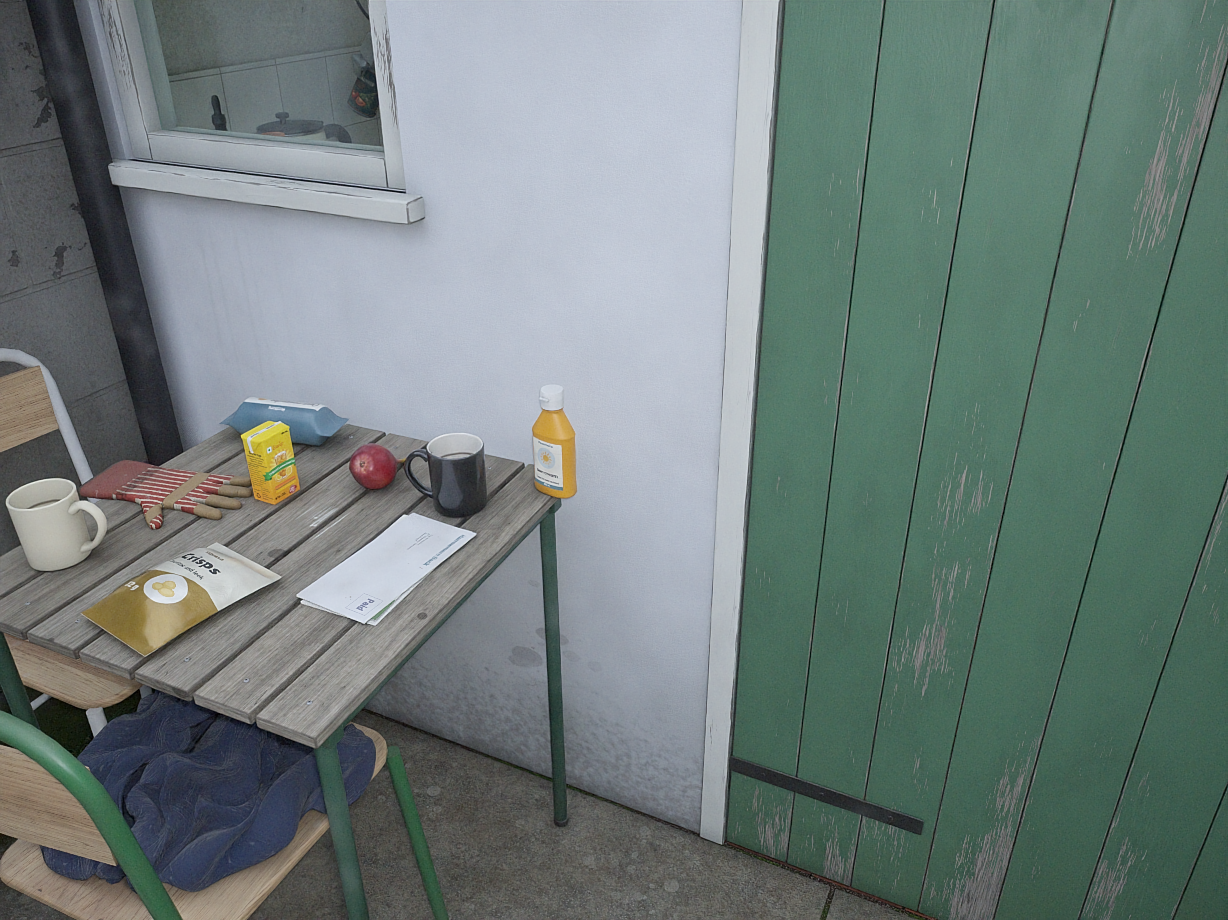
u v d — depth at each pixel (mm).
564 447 1365
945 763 1459
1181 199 1013
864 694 1469
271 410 1536
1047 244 1087
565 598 1659
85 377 1810
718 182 1224
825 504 1356
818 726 1535
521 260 1401
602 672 1698
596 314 1386
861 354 1238
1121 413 1131
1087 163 1036
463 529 1329
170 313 1782
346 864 1137
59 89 1549
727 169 1211
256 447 1355
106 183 1634
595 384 1439
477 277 1448
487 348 1498
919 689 1422
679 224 1271
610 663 1680
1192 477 1128
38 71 1616
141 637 1114
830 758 1553
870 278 1191
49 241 1694
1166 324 1070
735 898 1653
